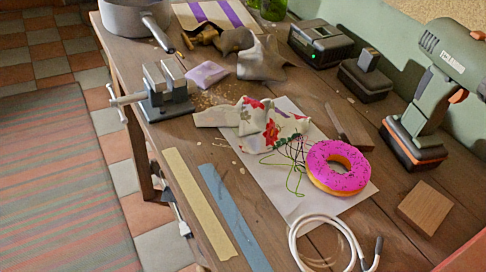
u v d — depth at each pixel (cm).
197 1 92.8
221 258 40.6
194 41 74.3
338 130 59.7
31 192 130.7
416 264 43.1
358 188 47.5
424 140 53.0
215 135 55.8
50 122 158.9
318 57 71.6
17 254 112.9
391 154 57.5
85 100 174.0
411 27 64.3
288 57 76.7
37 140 150.0
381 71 73.9
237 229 43.7
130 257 117.1
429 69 49.5
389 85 65.9
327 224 45.9
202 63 67.5
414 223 46.5
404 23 65.4
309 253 42.5
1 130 151.6
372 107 66.8
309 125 59.4
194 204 45.6
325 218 45.8
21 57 194.3
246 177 50.2
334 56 72.7
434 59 47.2
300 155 54.6
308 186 50.2
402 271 42.2
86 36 219.3
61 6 244.8
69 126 158.5
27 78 181.2
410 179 53.8
